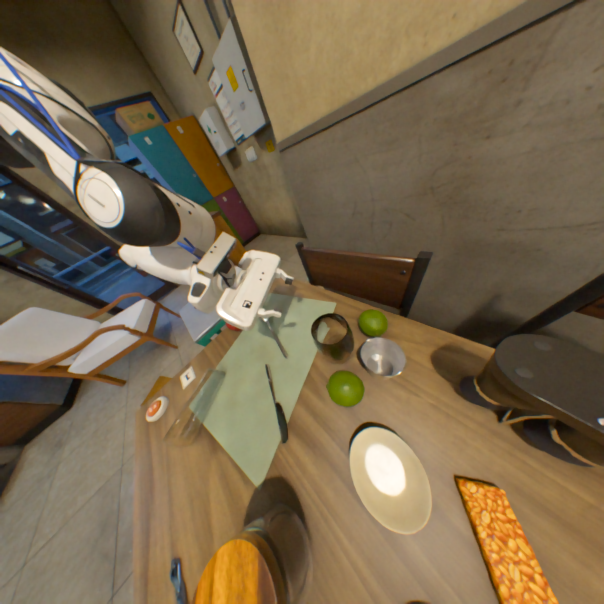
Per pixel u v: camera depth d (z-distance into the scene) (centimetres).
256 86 122.7
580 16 21.3
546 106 26.7
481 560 16.3
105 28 162.5
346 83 39.5
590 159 27.6
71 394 177.5
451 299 64.8
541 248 38.8
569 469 17.9
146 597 22.4
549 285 42.8
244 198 270.1
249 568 14.4
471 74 28.7
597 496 16.4
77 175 16.9
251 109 135.8
